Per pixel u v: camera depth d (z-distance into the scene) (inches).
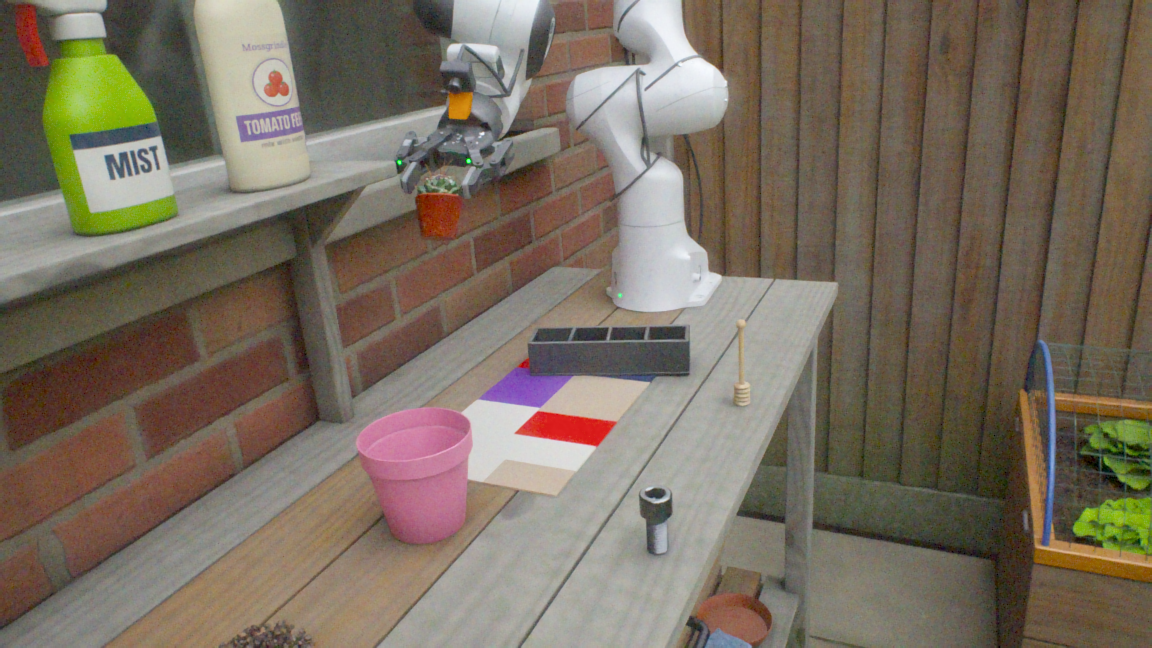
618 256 55.46
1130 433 64.32
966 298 74.18
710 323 51.43
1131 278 68.55
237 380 38.22
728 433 37.99
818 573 79.99
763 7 72.78
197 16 29.71
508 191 59.76
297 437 40.81
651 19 50.82
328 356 40.62
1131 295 68.99
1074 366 72.67
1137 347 69.84
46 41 87.43
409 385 45.81
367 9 78.53
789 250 79.50
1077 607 51.92
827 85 73.04
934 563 80.13
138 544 32.95
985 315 74.21
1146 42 62.68
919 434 80.25
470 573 29.64
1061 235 69.37
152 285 32.20
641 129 51.41
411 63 65.01
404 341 49.73
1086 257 69.38
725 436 37.74
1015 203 69.94
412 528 31.15
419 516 30.85
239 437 38.60
